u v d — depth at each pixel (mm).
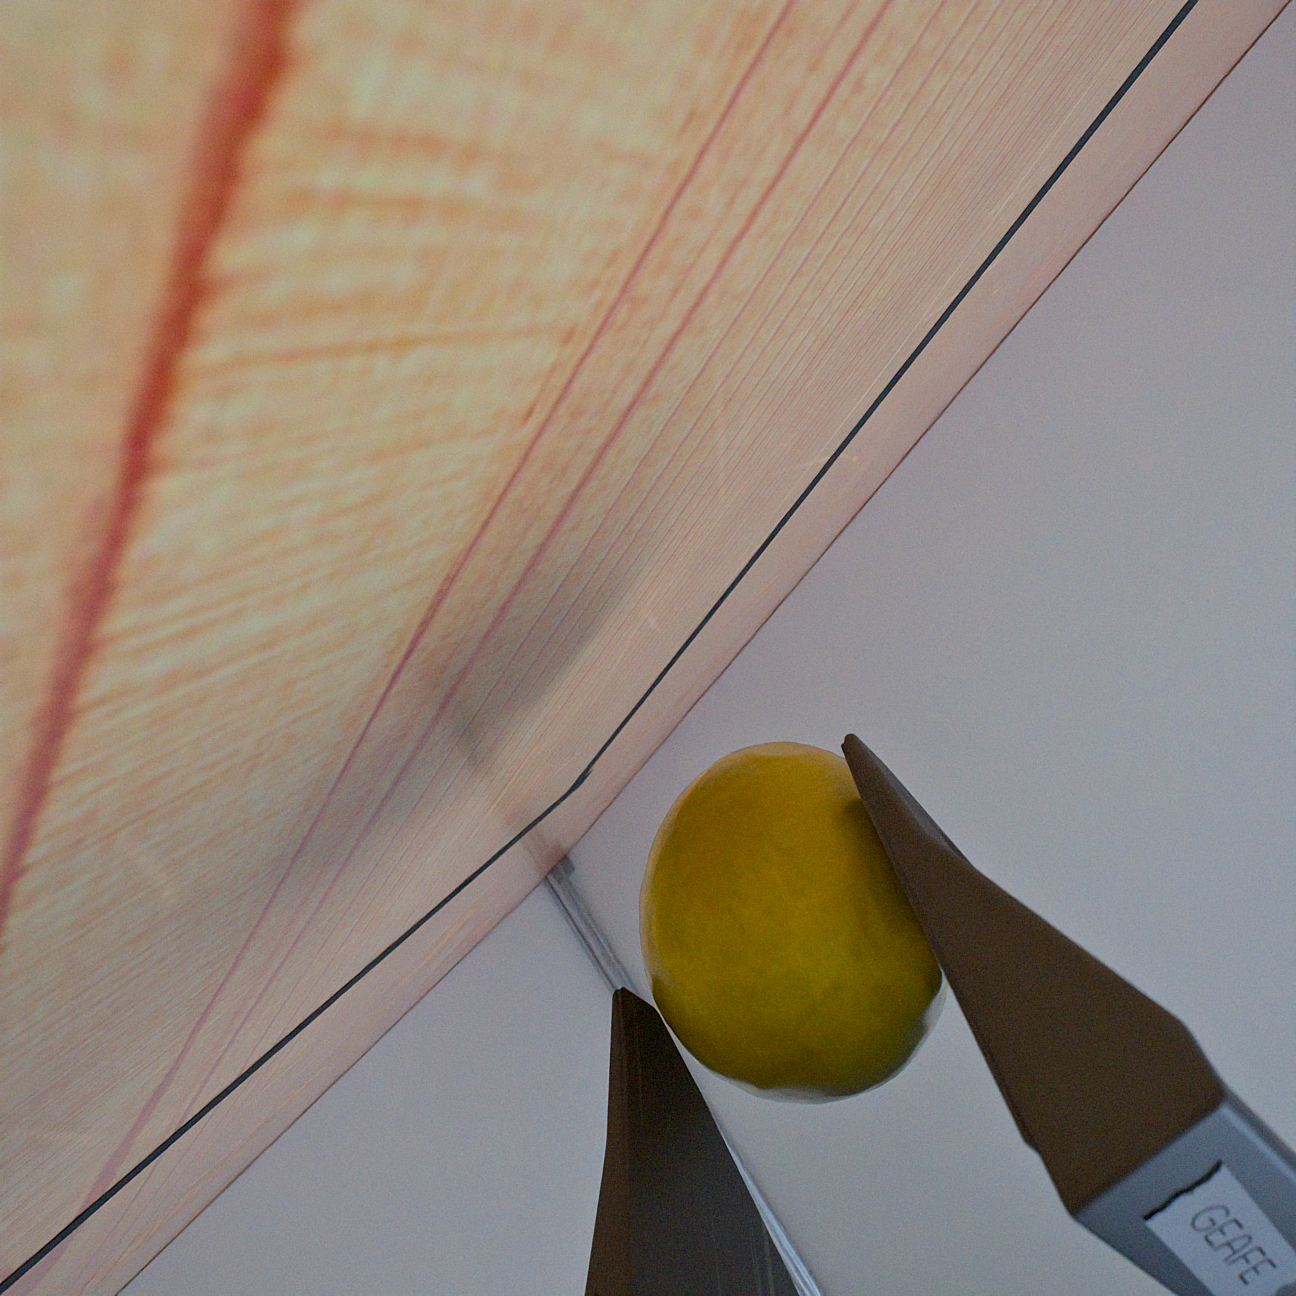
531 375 106
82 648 78
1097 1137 94
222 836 136
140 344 59
